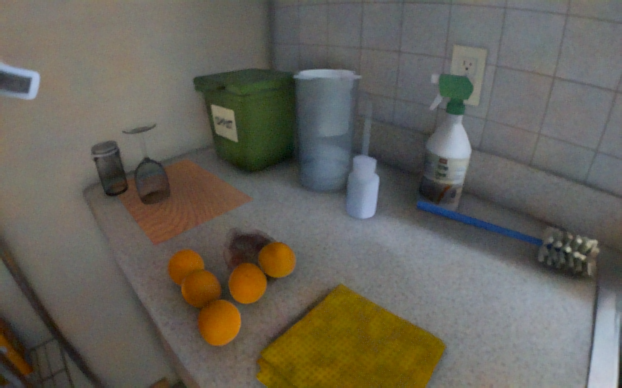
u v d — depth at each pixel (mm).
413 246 492
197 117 835
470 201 616
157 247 483
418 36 608
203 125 858
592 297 368
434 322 359
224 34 800
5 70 173
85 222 690
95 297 764
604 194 446
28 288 596
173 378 1089
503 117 548
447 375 295
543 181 521
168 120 775
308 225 545
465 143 519
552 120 485
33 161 559
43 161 576
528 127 520
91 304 759
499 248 480
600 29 378
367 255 475
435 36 583
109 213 568
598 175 454
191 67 768
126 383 924
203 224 544
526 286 401
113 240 494
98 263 746
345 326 346
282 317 371
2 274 562
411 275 434
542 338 321
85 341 770
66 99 573
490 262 451
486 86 551
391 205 603
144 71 682
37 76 199
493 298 386
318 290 412
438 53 593
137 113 707
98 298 771
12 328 602
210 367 306
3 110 485
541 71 469
